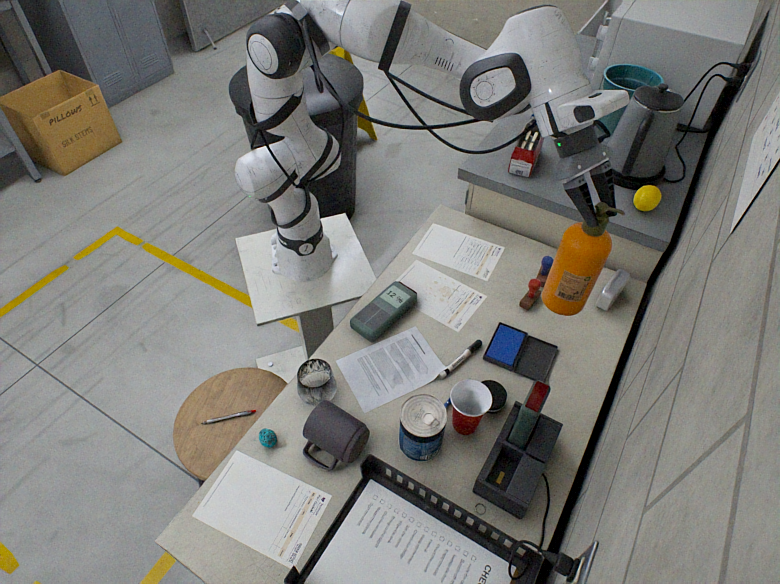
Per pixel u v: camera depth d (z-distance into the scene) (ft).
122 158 9.805
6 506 5.562
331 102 6.767
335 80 7.101
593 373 3.825
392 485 3.255
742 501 1.044
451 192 9.192
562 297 3.025
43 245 8.233
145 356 6.859
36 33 10.399
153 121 10.670
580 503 3.095
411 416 3.192
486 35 12.238
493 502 3.170
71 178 9.388
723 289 2.002
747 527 0.975
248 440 3.459
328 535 3.054
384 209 8.872
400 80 2.868
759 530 0.927
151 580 5.108
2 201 8.949
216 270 7.900
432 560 2.958
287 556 2.989
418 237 4.777
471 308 4.224
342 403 3.647
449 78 11.969
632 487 2.010
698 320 2.191
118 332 7.114
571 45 2.387
